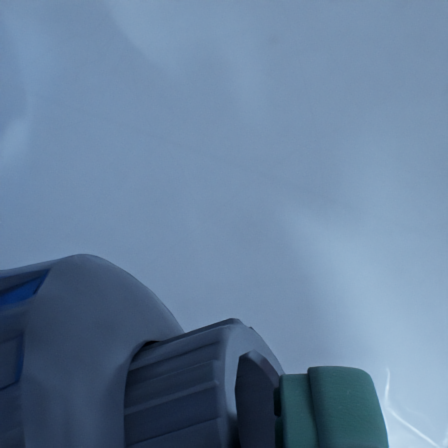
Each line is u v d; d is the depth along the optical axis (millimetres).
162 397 140
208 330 148
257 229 181
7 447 127
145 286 169
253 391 164
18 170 184
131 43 176
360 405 130
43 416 129
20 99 180
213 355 142
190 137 178
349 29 171
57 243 186
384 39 170
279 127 176
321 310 183
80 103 179
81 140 181
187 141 179
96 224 184
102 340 142
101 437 133
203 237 182
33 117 181
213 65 175
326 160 176
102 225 184
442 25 169
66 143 181
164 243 183
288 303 183
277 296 183
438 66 170
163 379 142
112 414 136
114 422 136
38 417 128
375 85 172
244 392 164
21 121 181
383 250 179
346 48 171
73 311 142
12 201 185
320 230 179
